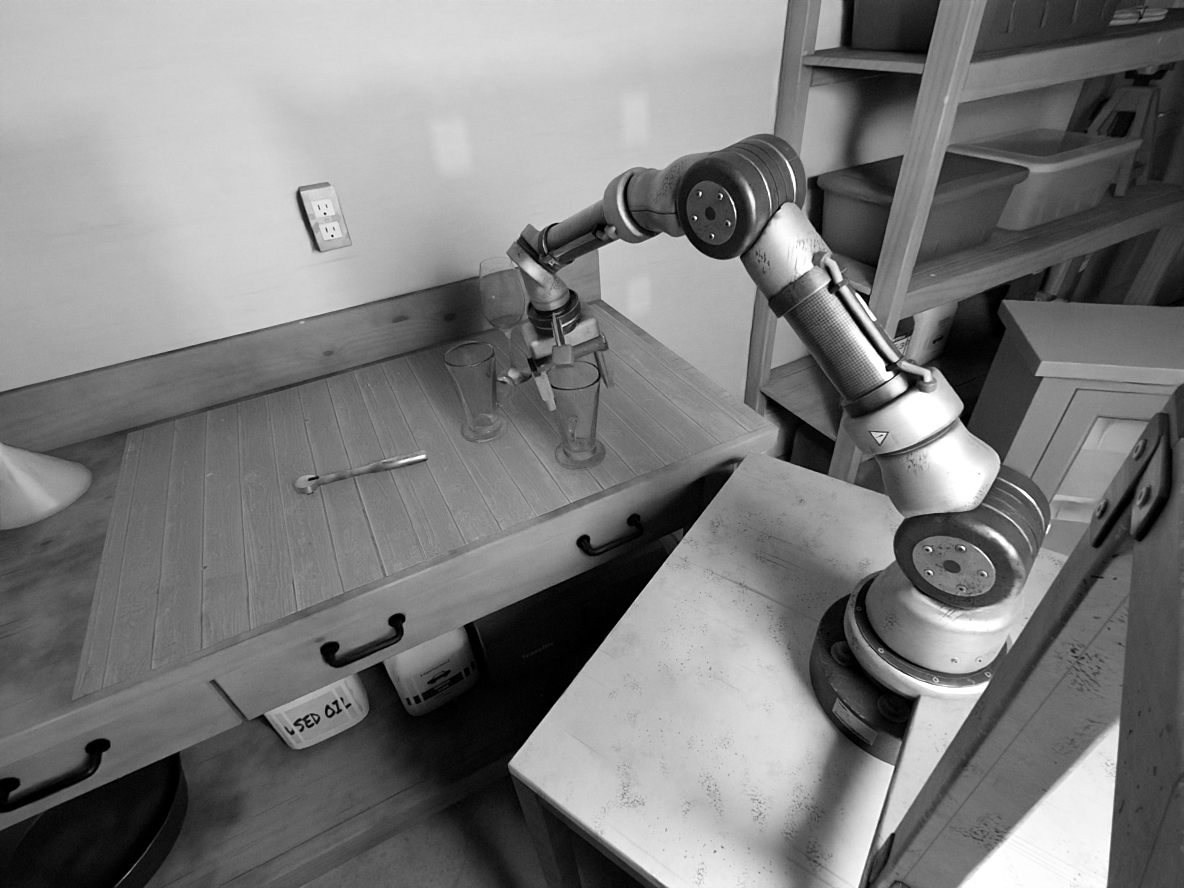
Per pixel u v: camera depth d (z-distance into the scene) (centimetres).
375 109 104.7
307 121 101.1
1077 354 110.4
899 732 50.6
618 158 130.1
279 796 122.3
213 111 94.8
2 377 100.2
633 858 48.5
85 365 104.8
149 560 83.2
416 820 123.0
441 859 130.8
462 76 108.2
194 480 97.0
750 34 129.1
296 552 82.6
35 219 91.8
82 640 73.1
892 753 51.8
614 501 88.9
